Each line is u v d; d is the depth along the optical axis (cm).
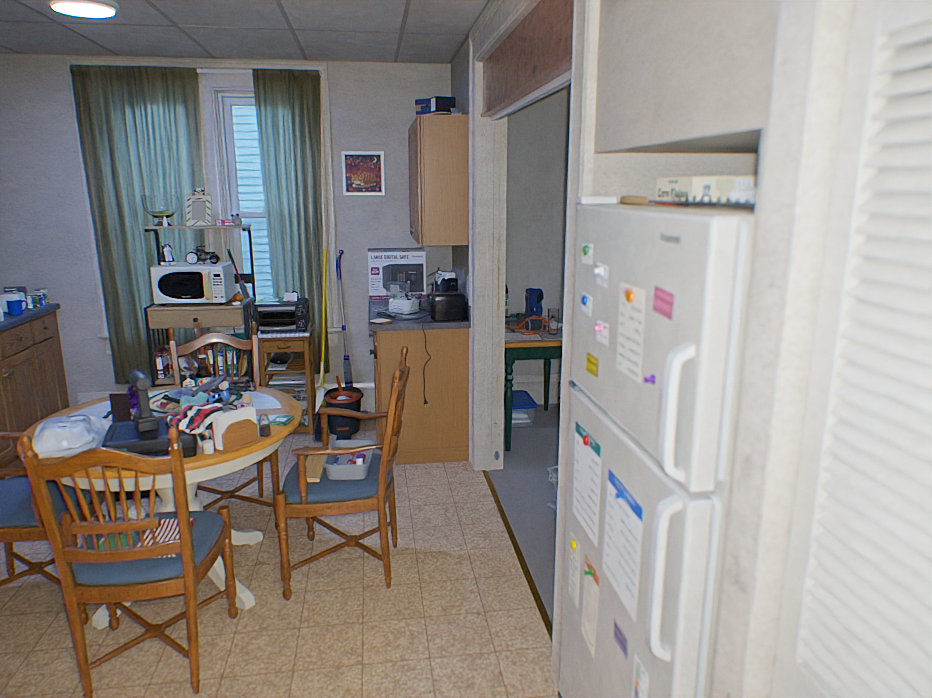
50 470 201.6
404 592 291.9
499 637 262.7
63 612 278.5
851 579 94.2
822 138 93.4
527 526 348.7
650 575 131.0
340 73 470.3
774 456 104.1
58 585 274.7
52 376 465.8
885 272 86.2
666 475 134.1
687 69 129.0
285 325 457.7
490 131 370.9
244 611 279.0
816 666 102.1
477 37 354.5
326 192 484.8
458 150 401.1
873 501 90.7
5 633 265.4
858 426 91.1
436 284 445.4
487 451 414.3
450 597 288.3
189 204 450.0
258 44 414.4
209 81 458.6
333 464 302.4
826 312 96.3
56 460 240.9
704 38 122.2
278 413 290.8
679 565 127.7
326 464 285.2
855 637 94.5
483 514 361.5
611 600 166.1
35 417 440.7
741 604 113.1
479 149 373.4
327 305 504.3
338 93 473.1
